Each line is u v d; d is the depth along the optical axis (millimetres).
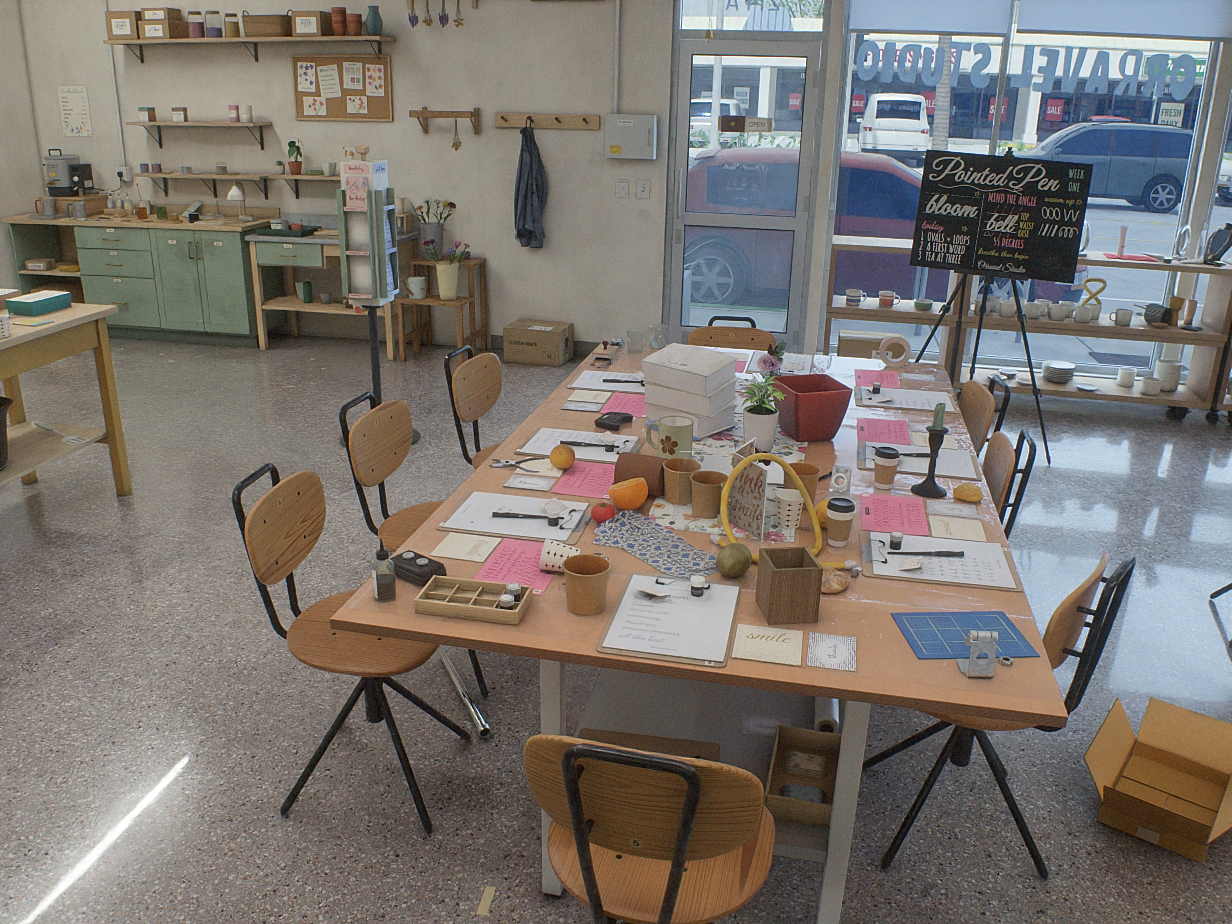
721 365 2951
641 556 2246
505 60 6384
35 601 3506
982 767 2745
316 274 7187
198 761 2698
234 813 2507
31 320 3904
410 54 6502
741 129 6246
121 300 7043
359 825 2482
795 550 2024
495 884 2307
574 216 6634
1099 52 5715
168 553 3902
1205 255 5606
